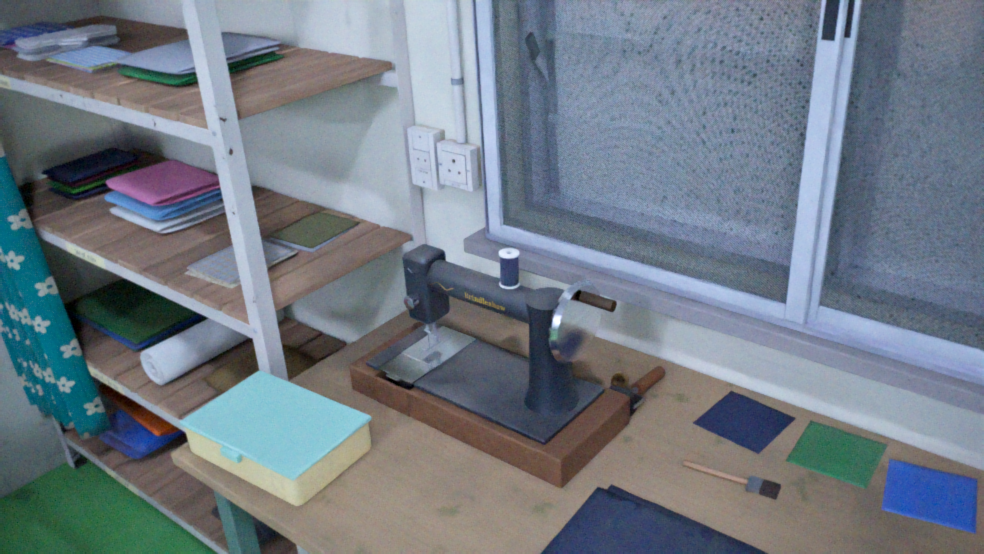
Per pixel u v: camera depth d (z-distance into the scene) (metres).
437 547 1.223
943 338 1.254
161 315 2.367
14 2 2.260
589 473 1.344
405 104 1.744
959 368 1.240
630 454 1.378
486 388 1.448
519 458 1.347
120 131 2.549
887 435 1.387
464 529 1.252
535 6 1.440
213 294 1.716
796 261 1.317
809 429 1.409
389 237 1.910
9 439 2.549
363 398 1.551
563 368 1.352
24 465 2.607
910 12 1.112
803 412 1.450
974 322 1.281
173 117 1.508
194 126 1.480
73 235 2.010
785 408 1.462
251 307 1.591
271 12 1.932
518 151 1.588
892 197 1.338
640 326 1.620
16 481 2.600
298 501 1.304
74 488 2.598
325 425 1.381
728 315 1.409
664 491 1.300
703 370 1.568
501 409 1.394
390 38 1.733
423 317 1.491
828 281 1.332
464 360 1.526
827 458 1.342
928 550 1.172
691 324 1.544
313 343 2.262
